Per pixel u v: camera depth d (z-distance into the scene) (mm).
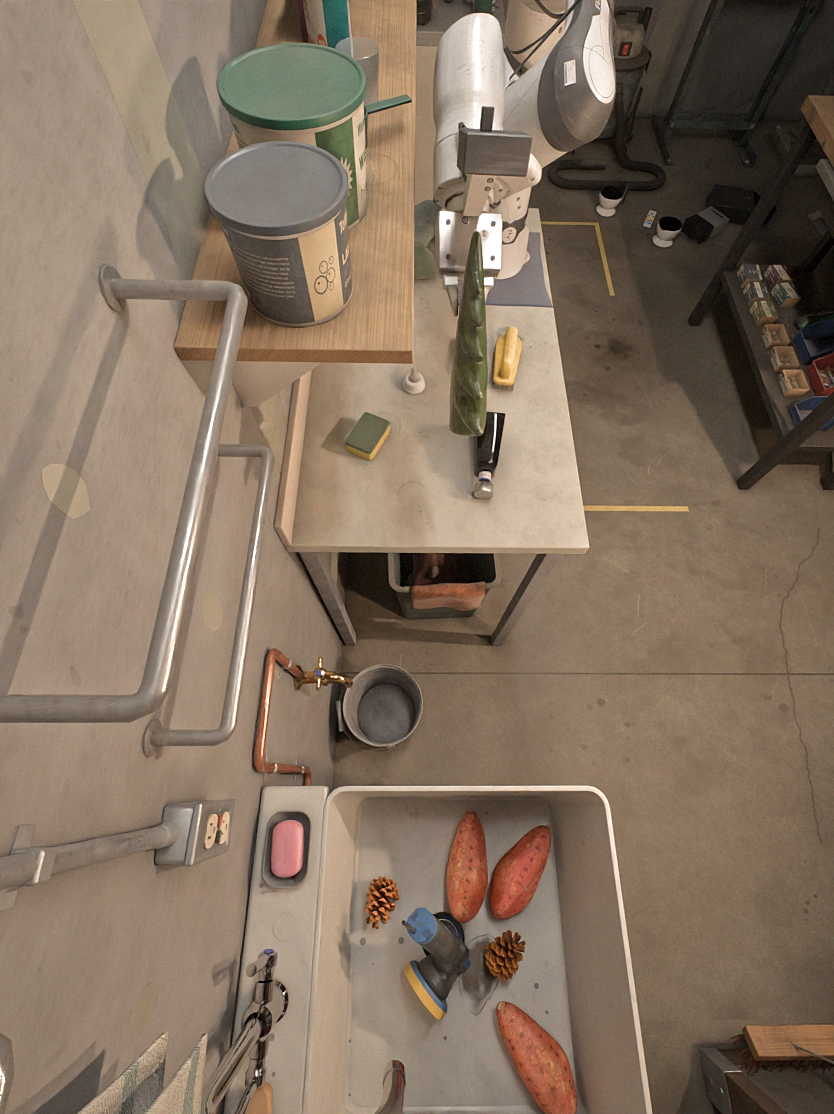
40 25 345
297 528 1008
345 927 964
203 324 549
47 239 352
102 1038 422
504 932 997
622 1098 762
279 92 515
